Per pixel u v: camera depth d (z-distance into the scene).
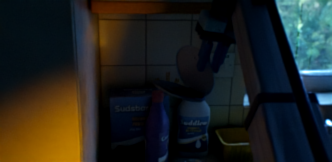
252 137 0.484
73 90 0.594
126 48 1.162
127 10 0.816
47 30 0.560
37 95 0.590
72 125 0.613
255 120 0.471
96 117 0.995
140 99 1.096
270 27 0.548
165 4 0.822
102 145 1.257
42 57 0.572
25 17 0.551
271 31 0.543
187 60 0.854
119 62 1.174
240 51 0.574
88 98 0.775
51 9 0.551
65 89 0.592
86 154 0.721
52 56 0.573
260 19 0.558
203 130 1.179
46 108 0.599
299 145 0.417
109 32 1.140
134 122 1.116
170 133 1.276
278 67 0.499
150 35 1.158
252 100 0.510
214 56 0.794
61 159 0.630
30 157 0.622
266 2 0.522
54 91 0.591
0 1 0.540
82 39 0.680
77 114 0.608
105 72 1.179
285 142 0.418
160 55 1.183
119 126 1.113
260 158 0.451
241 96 1.263
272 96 0.455
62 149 0.625
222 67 1.211
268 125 0.432
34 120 0.603
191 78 0.872
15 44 0.561
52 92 0.591
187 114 1.154
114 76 1.187
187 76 0.881
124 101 1.090
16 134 0.607
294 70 0.438
